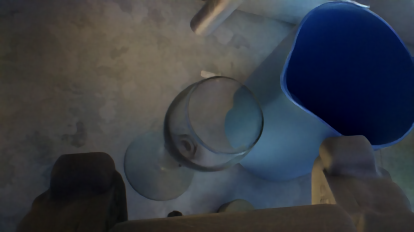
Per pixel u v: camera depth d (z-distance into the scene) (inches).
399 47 19.70
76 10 19.51
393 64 20.04
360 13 19.28
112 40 19.83
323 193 7.04
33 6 18.78
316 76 21.98
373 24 19.61
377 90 20.64
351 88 21.43
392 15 25.74
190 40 21.47
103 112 18.82
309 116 16.68
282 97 17.37
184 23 21.58
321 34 20.11
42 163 17.31
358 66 20.91
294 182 21.78
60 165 6.58
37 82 18.03
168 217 3.21
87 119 18.46
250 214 3.23
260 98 18.49
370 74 20.74
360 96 21.21
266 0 22.58
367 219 6.16
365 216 6.18
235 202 19.52
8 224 16.29
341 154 7.10
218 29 22.30
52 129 17.79
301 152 18.33
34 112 17.68
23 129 17.35
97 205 6.30
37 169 17.18
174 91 20.42
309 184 22.11
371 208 6.47
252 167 20.45
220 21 10.85
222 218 3.18
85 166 6.58
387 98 20.27
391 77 20.18
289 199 21.42
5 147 16.92
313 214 3.23
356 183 6.85
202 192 19.69
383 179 7.16
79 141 18.10
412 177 25.05
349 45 20.51
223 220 3.16
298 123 17.32
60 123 17.98
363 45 20.33
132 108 19.39
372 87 20.79
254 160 20.03
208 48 21.77
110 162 6.87
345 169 7.07
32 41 18.38
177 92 20.47
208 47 21.79
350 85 21.42
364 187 6.85
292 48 16.93
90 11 19.76
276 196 21.17
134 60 20.01
